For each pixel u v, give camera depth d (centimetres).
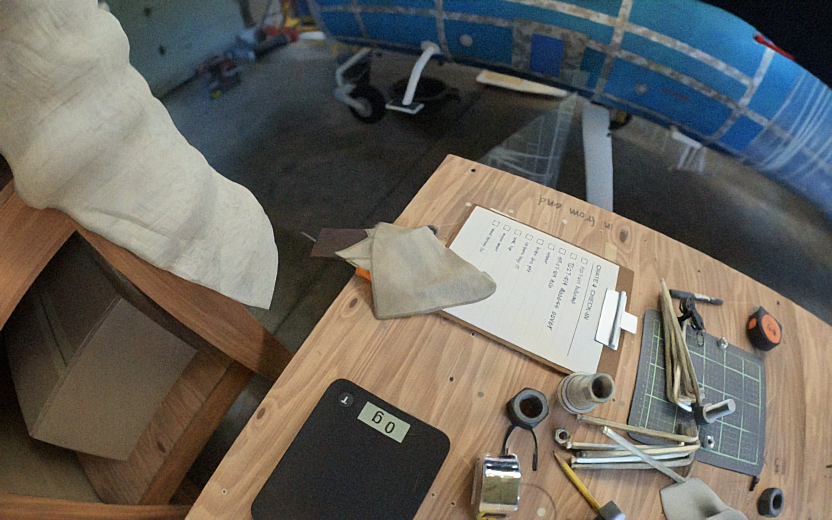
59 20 9.4
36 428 21.7
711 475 27.5
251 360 56.6
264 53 317.0
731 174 185.5
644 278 47.9
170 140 24.3
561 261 49.1
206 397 51.3
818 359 33.8
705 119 68.1
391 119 206.3
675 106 71.5
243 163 181.3
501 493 25.0
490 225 53.7
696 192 167.6
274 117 216.9
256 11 344.1
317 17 106.3
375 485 29.7
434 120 204.8
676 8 49.8
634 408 35.0
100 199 19.4
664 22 54.3
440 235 53.5
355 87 182.5
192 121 228.6
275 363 64.9
